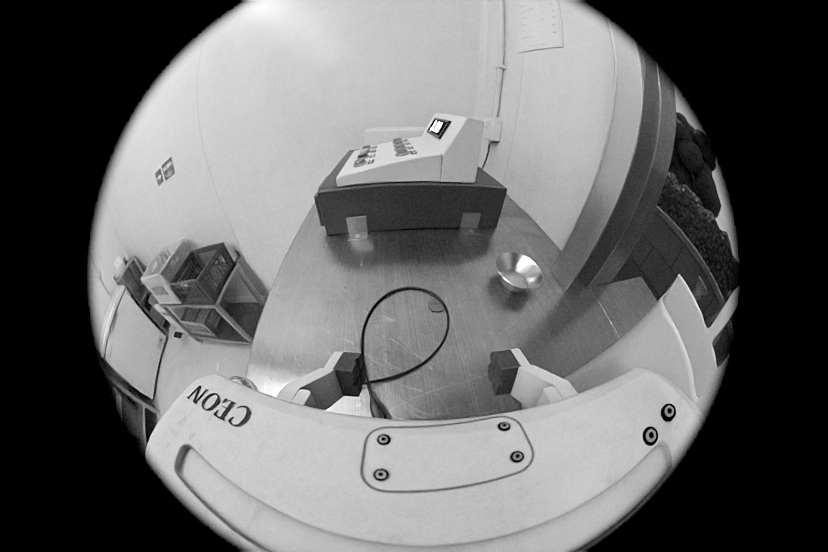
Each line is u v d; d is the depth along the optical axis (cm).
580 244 25.8
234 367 97.6
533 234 42.9
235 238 87.0
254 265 103.5
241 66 25.3
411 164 32.2
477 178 38.8
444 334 25.2
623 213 20.5
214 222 75.6
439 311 27.5
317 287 29.9
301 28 22.5
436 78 51.2
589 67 11.9
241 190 69.4
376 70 46.7
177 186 50.0
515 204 54.2
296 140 61.5
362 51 39.2
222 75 23.1
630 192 17.8
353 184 33.5
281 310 26.4
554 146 33.9
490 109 55.5
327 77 45.0
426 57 43.9
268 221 85.5
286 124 55.1
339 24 26.4
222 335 97.5
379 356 22.9
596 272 28.8
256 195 73.9
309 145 64.6
